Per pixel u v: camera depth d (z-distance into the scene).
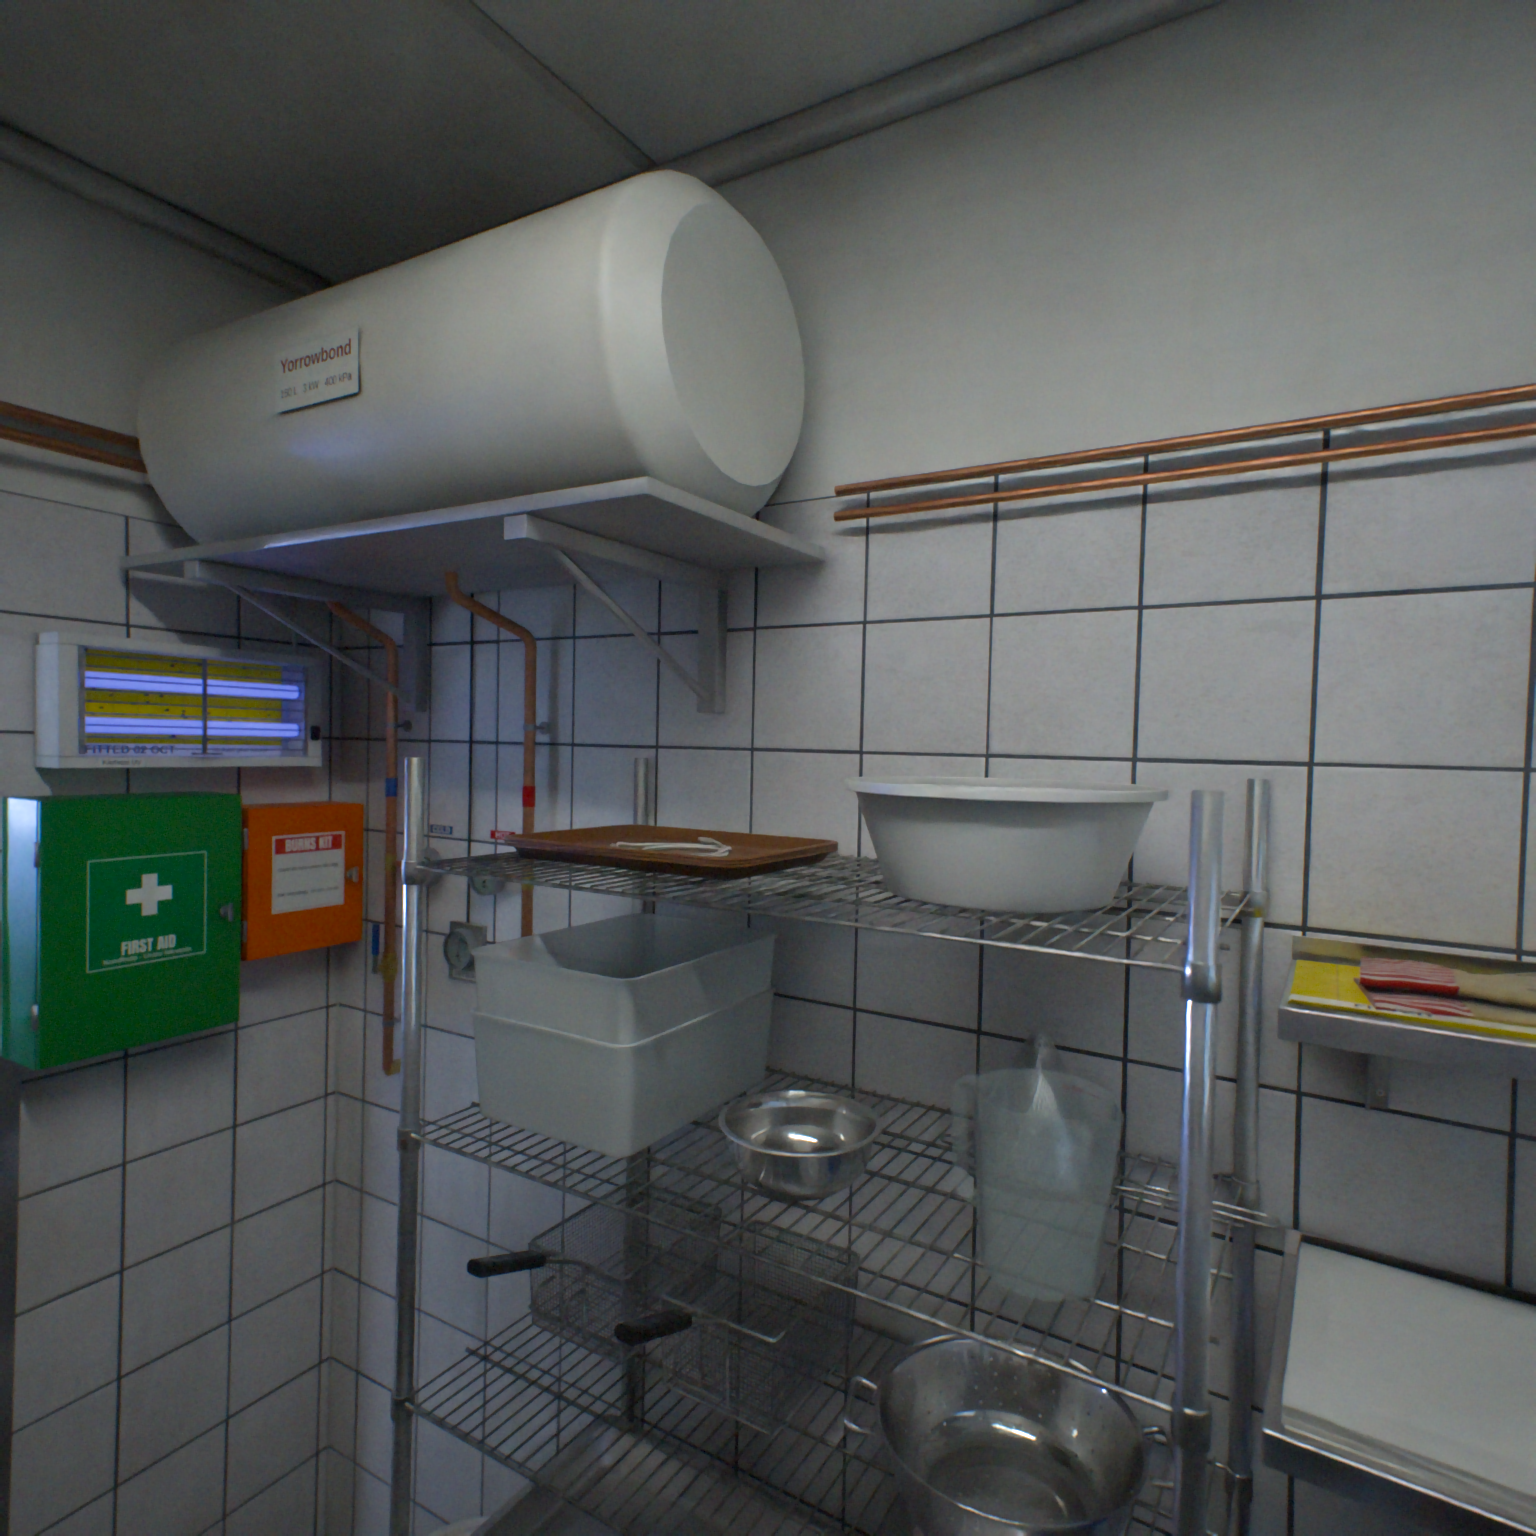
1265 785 1.163
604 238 1.131
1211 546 1.213
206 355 1.586
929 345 1.408
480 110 1.491
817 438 1.508
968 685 1.382
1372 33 1.125
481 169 1.641
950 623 1.395
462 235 1.854
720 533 1.295
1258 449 1.185
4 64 1.440
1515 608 1.059
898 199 1.431
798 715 1.531
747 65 1.377
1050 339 1.317
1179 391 1.233
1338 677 1.144
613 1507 1.518
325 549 1.483
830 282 1.492
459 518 1.260
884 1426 1.115
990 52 1.308
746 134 1.513
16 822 1.595
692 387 1.196
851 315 1.474
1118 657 1.273
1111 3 1.227
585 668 1.767
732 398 1.273
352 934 2.052
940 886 0.999
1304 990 0.992
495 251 1.244
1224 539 1.205
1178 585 1.234
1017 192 1.338
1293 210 1.166
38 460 1.658
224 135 1.578
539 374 1.193
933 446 1.407
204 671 1.809
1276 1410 0.898
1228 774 1.207
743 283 1.286
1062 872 0.965
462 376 1.256
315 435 1.437
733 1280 1.465
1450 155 1.087
